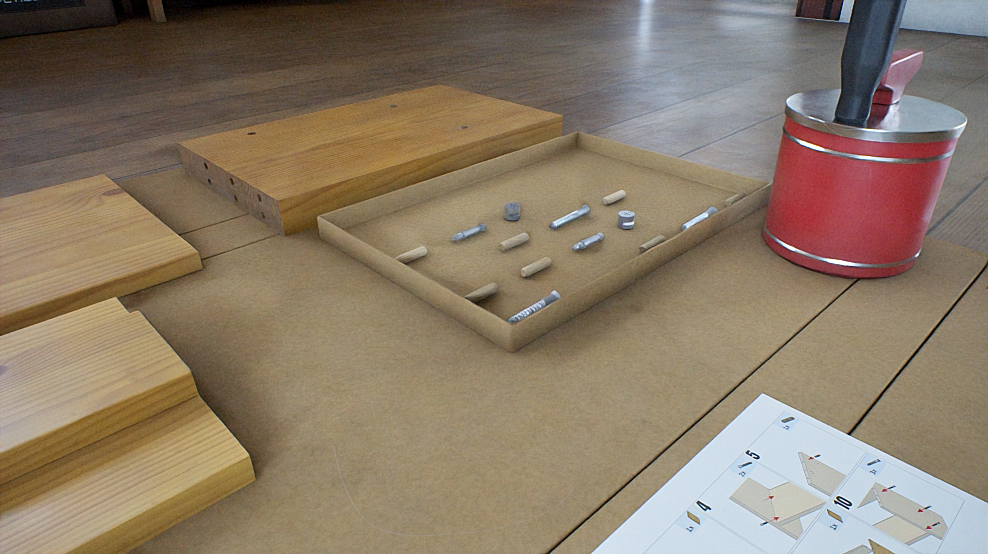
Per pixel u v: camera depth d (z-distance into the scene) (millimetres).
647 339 446
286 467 348
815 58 1291
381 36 1596
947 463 342
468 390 401
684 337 447
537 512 319
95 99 1089
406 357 432
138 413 351
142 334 397
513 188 685
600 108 987
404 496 329
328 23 1802
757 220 612
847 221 492
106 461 329
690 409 383
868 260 501
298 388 406
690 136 860
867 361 420
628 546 301
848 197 484
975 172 730
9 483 317
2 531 292
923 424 369
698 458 348
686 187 680
